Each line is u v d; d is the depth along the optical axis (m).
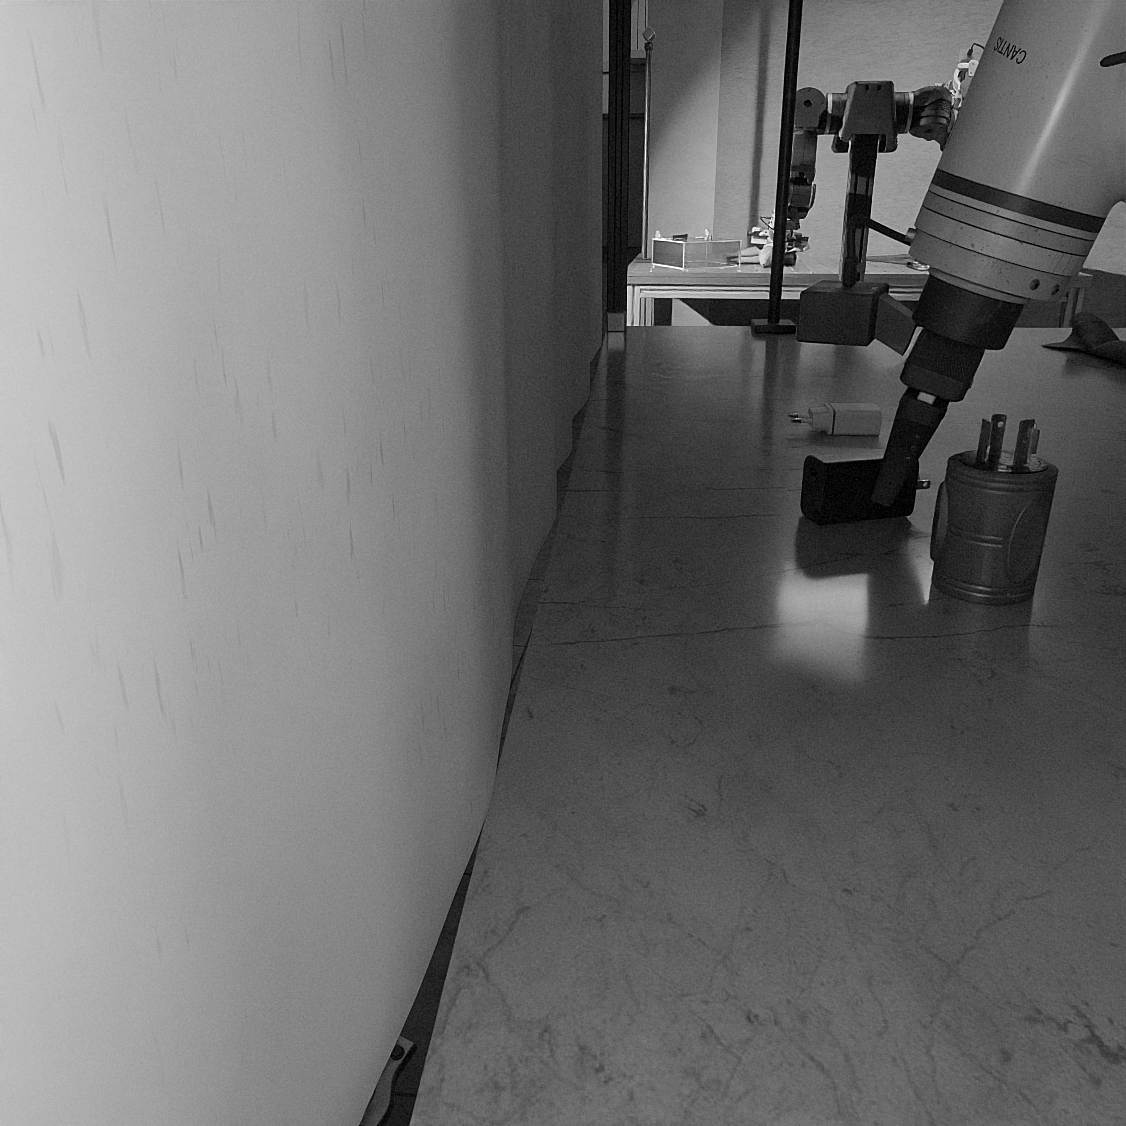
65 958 0.101
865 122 2.414
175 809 0.134
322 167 0.190
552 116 0.581
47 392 0.099
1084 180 0.518
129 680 0.119
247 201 0.162
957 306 0.577
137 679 0.121
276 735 0.182
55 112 0.102
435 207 0.264
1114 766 0.385
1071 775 0.380
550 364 0.614
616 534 0.637
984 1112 0.244
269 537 0.176
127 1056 0.116
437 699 0.290
